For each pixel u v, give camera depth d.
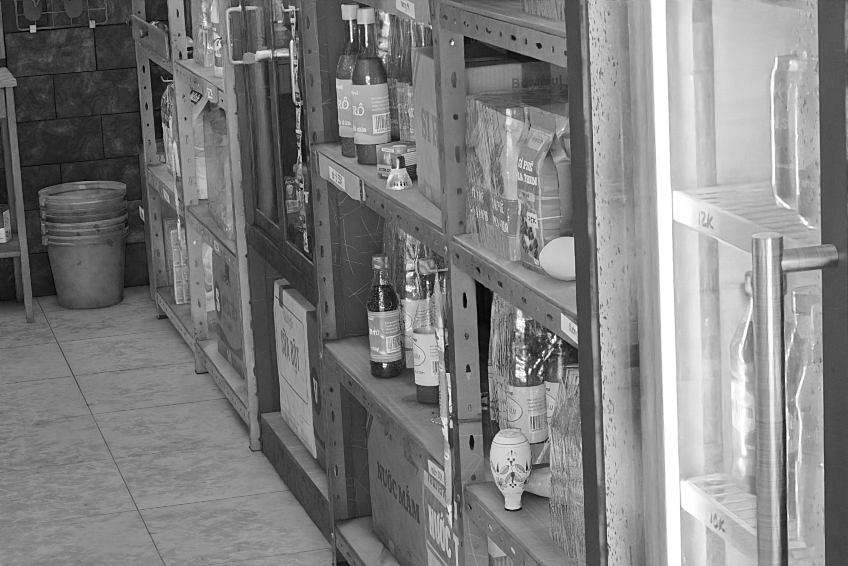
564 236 3.205
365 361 4.458
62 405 6.158
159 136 7.569
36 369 6.575
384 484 4.481
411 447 3.959
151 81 7.523
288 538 4.944
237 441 5.720
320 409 5.019
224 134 5.723
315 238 4.568
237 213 5.490
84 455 5.667
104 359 6.652
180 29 6.209
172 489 5.345
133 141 7.548
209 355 6.221
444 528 4.039
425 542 4.207
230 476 5.424
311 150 4.530
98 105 7.492
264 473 5.434
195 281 6.364
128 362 6.600
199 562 4.817
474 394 3.603
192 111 6.386
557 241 3.147
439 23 3.465
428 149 3.785
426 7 3.517
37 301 7.497
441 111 3.501
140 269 7.642
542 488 3.522
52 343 6.889
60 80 7.441
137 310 7.281
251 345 5.566
